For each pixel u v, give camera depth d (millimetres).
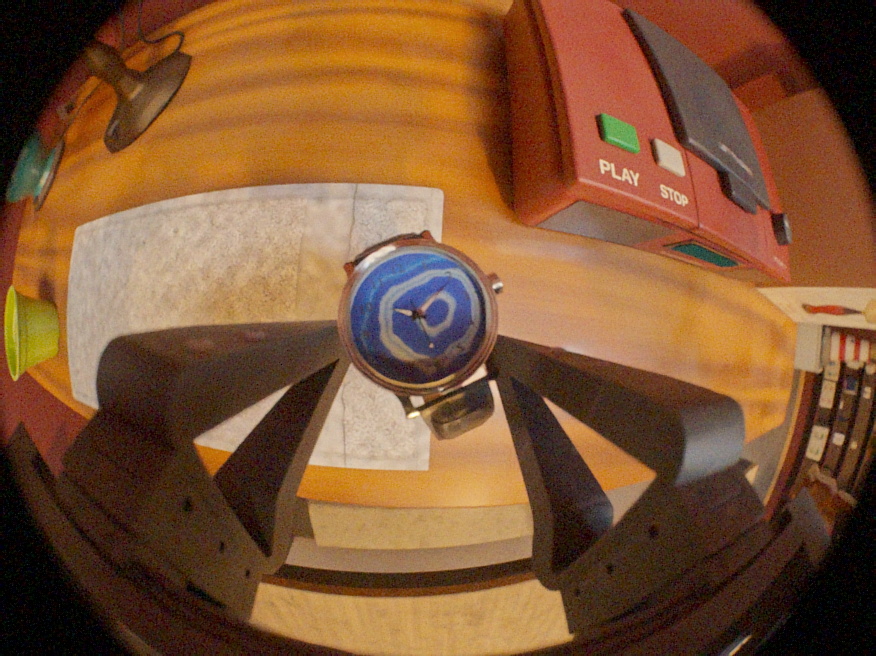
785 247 147
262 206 164
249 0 137
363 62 169
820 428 1001
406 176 181
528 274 195
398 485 190
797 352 1214
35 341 82
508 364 89
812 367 1011
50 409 290
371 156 177
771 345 262
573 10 104
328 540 692
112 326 146
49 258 116
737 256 150
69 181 114
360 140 175
